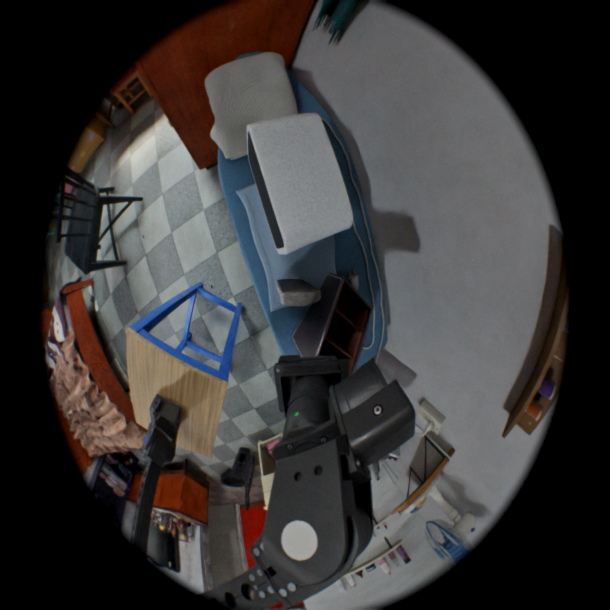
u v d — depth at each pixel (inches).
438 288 11.76
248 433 55.88
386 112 8.04
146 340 11.97
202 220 35.91
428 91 3.71
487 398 6.87
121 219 24.06
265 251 12.43
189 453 49.21
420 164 8.41
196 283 36.71
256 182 10.07
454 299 10.17
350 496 2.20
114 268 26.25
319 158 7.71
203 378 14.77
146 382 12.22
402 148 9.08
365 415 3.90
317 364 8.30
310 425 4.50
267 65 6.52
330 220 8.82
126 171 19.94
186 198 32.54
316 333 11.48
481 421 7.26
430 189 8.75
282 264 13.09
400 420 3.24
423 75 2.99
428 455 17.18
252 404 53.18
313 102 9.99
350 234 14.41
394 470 34.89
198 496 38.46
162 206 30.08
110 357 29.11
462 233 7.55
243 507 68.97
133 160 20.09
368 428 3.56
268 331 49.12
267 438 59.49
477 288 7.49
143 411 12.40
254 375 50.88
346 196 8.74
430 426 14.12
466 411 9.62
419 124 6.30
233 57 6.71
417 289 14.61
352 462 3.03
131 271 29.78
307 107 10.04
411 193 10.77
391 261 17.20
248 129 6.37
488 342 6.98
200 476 54.34
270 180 7.29
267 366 51.62
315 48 7.10
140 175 23.48
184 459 48.97
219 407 16.08
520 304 3.60
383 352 25.88
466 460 8.41
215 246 38.89
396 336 20.95
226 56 6.05
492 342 6.55
